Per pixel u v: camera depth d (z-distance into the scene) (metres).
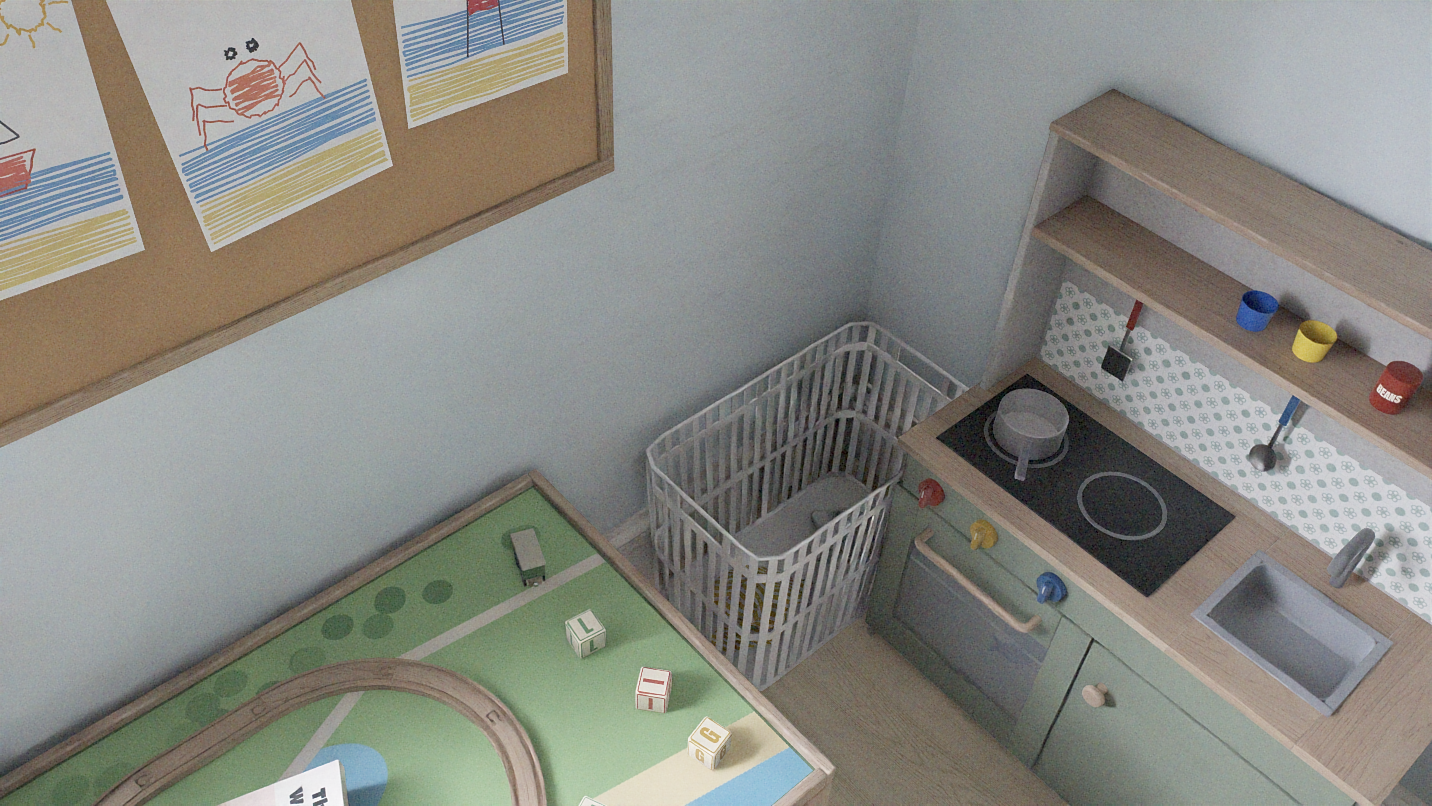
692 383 1.980
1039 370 1.902
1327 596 1.617
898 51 1.842
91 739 1.457
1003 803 1.949
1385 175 1.401
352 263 1.350
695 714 1.522
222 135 1.156
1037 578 1.685
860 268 2.137
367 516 1.625
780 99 1.715
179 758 1.440
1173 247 1.621
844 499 2.373
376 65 1.227
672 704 1.531
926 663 2.026
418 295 1.459
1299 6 1.388
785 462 2.262
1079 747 1.807
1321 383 1.447
